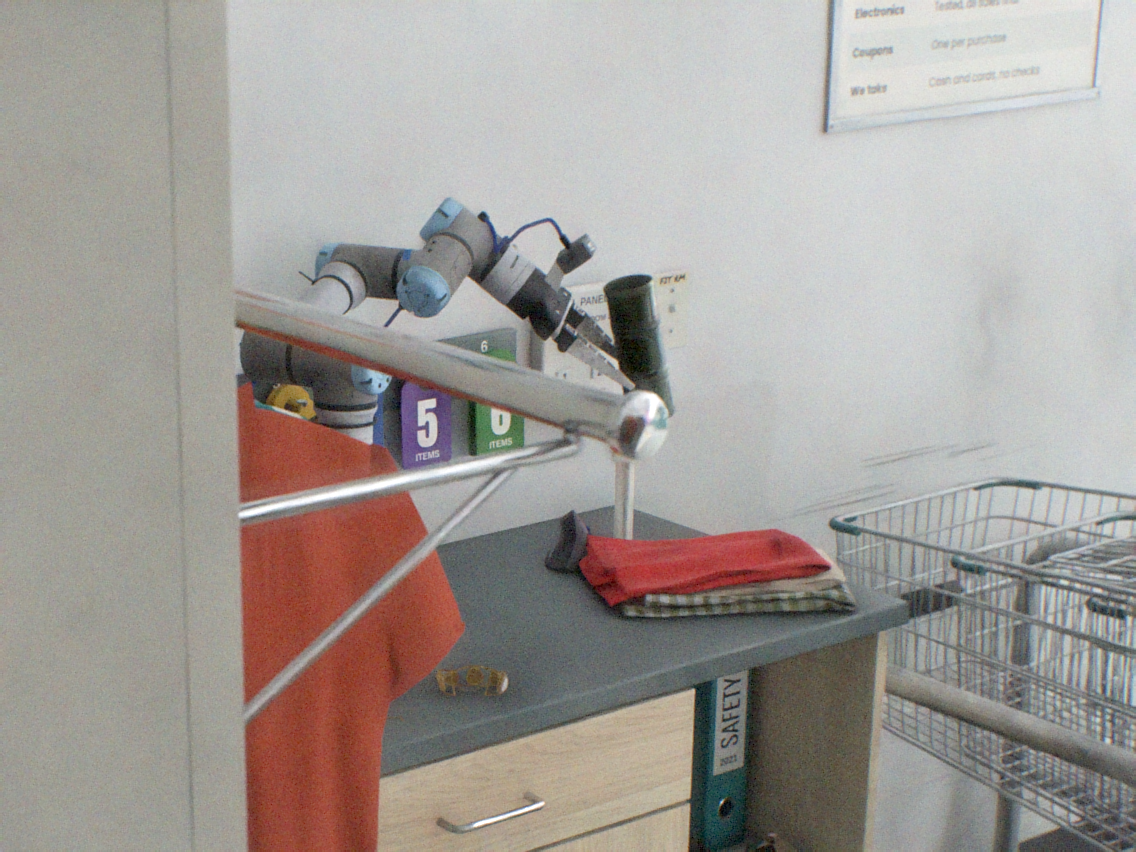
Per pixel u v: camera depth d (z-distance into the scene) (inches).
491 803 110.92
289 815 83.88
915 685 133.46
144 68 47.95
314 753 83.55
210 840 54.08
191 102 48.77
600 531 136.35
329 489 57.18
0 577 49.15
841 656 127.13
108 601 50.81
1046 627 132.94
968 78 148.79
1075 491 149.81
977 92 149.59
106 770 51.93
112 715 51.64
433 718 109.58
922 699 133.03
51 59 46.73
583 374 135.77
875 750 126.95
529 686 113.27
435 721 109.23
